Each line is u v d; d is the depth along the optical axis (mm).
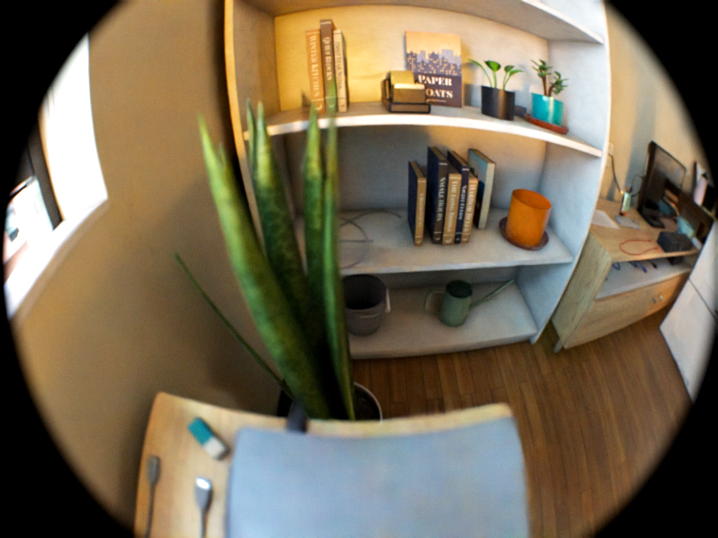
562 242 706
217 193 208
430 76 553
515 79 585
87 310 148
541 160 751
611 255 520
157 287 286
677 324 556
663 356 581
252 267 193
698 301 393
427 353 929
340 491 132
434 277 1069
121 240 213
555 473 460
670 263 629
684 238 473
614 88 491
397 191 851
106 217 183
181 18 190
